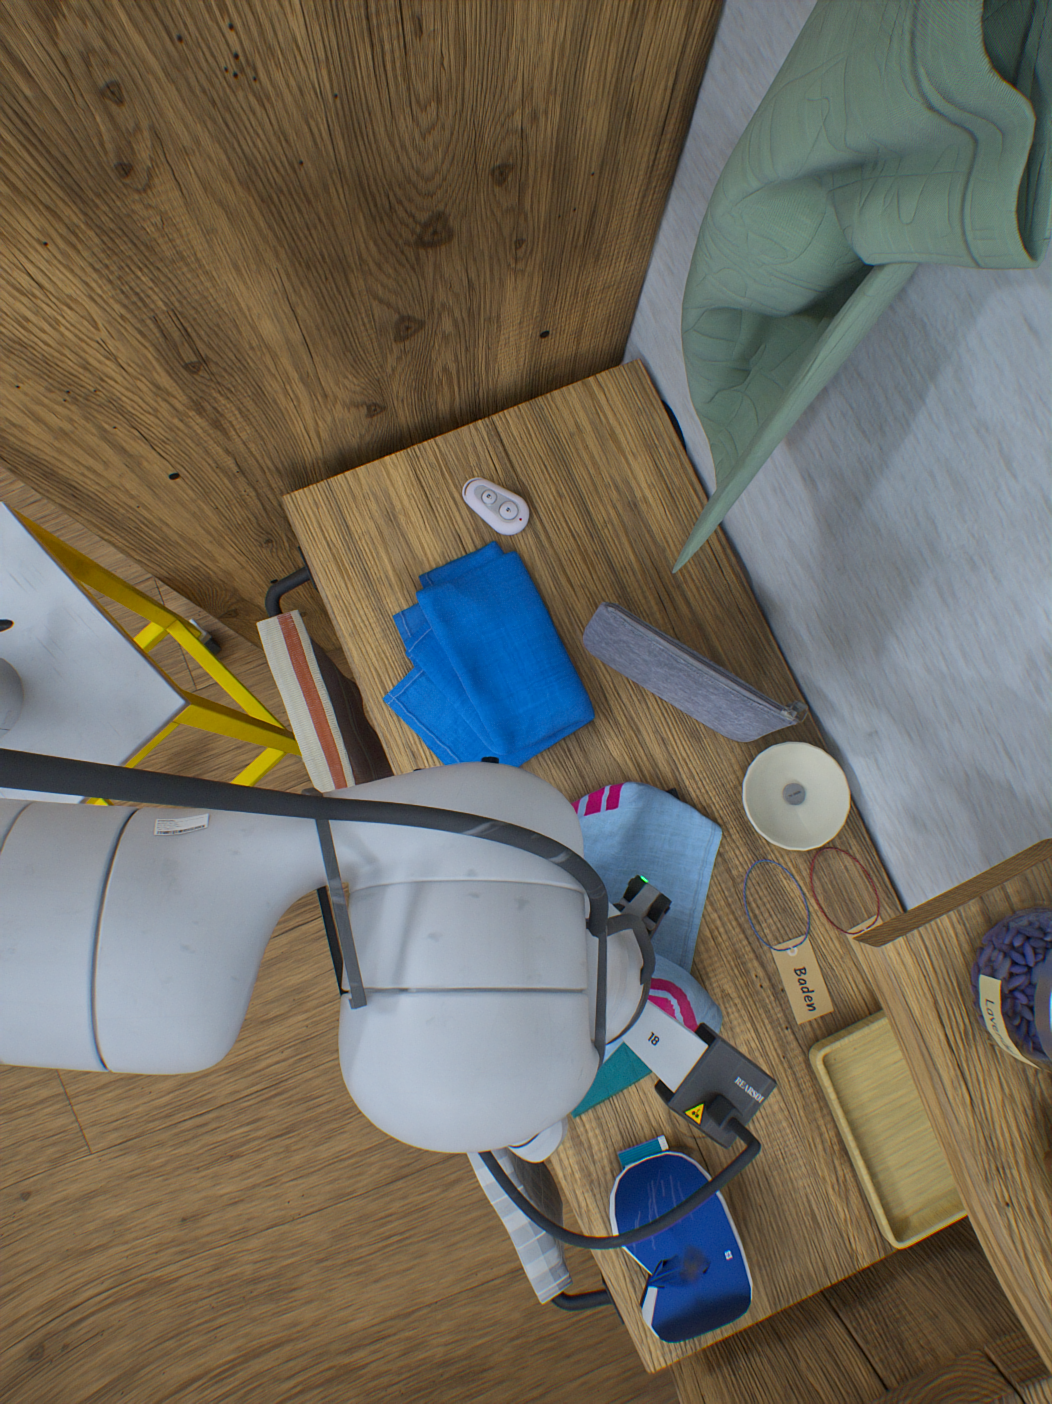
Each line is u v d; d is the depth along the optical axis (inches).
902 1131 27.67
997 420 16.18
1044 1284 16.64
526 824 8.75
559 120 20.03
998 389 15.78
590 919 9.63
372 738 40.51
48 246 17.13
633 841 27.93
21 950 7.18
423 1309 52.84
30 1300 52.13
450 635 29.13
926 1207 27.28
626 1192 25.77
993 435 16.48
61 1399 51.50
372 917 8.57
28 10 13.09
